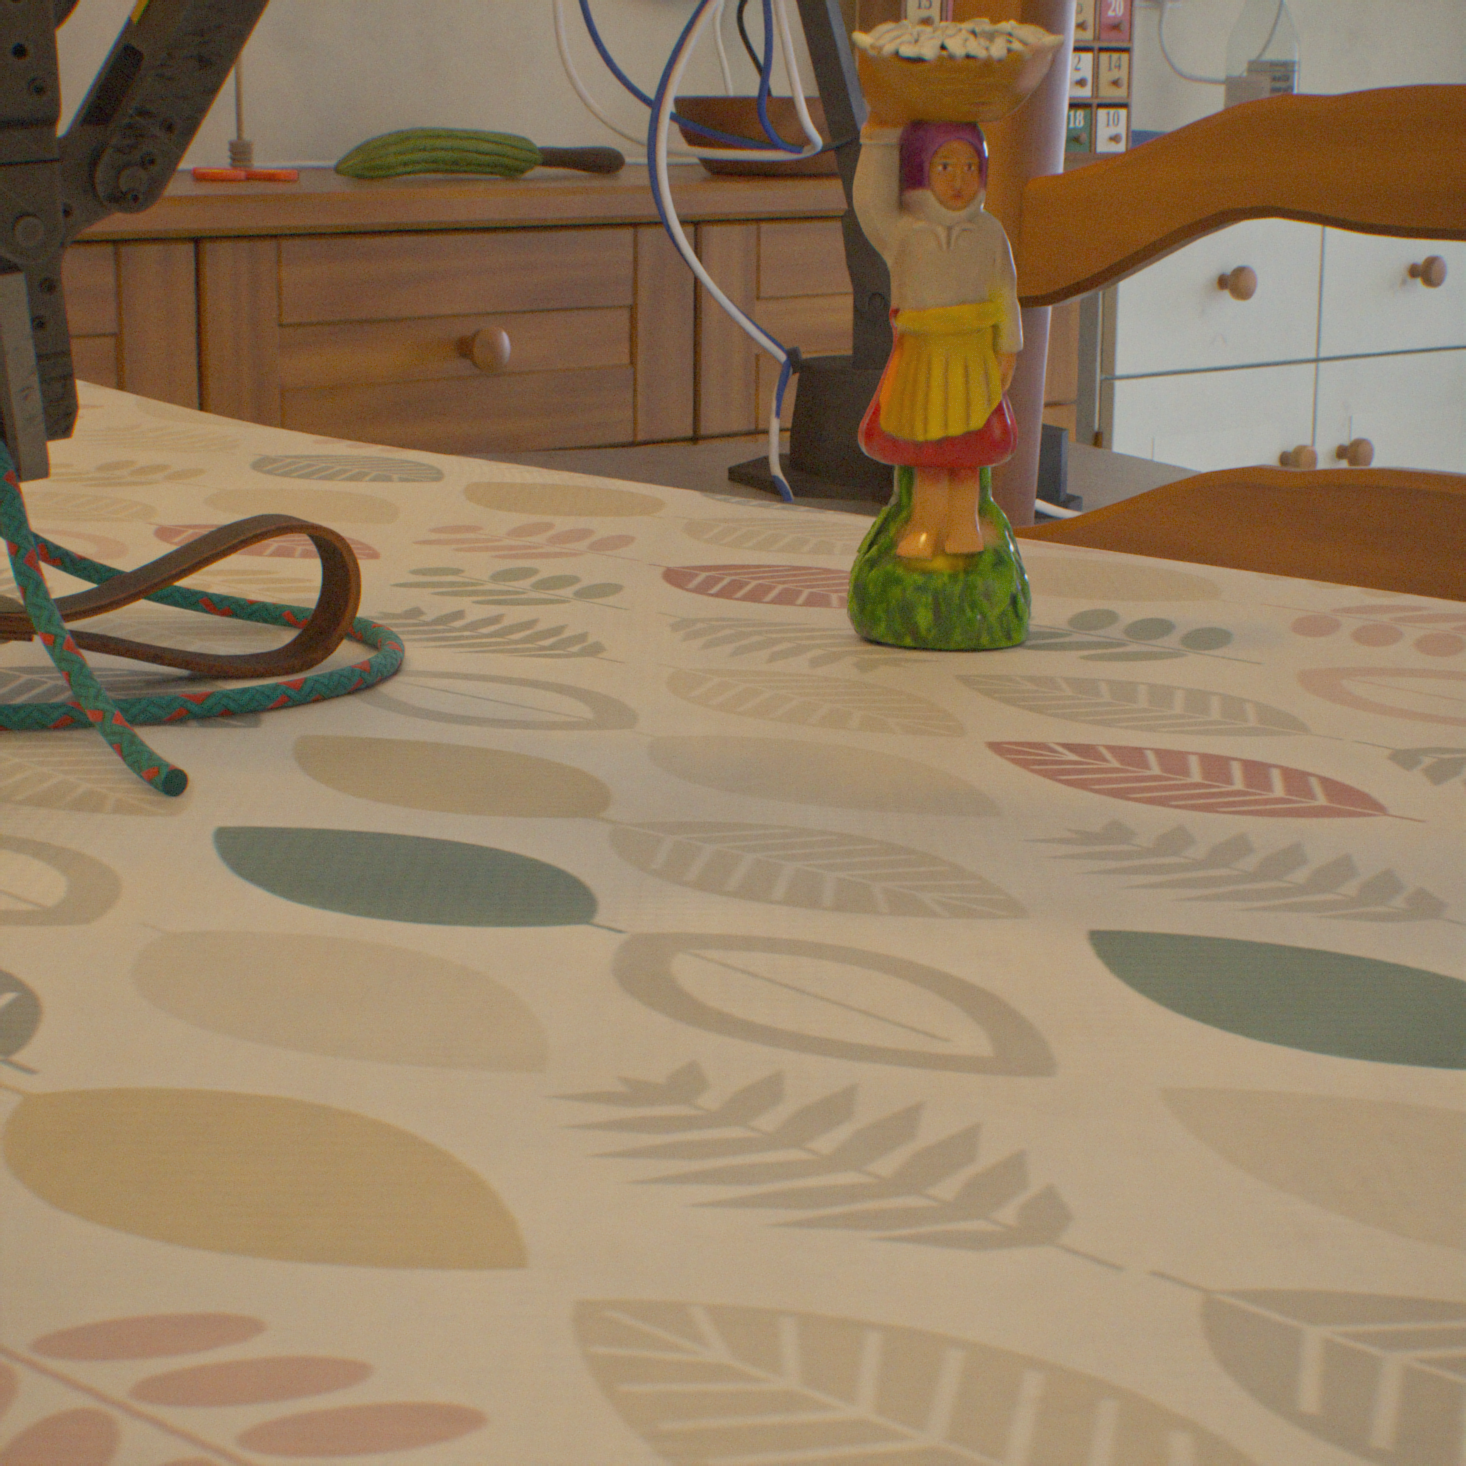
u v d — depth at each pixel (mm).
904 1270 288
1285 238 2928
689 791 480
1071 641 607
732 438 2462
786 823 460
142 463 860
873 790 481
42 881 423
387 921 405
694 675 571
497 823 458
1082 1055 353
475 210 2226
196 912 408
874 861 438
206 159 2572
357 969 383
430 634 610
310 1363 267
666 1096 337
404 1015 365
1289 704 550
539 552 712
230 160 2587
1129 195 1071
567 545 722
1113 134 3178
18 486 512
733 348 2444
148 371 2086
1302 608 637
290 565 692
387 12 2670
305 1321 276
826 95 2072
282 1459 248
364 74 2664
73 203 516
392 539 730
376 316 2206
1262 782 490
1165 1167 316
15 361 518
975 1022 364
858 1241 296
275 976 380
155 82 510
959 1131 327
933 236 587
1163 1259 291
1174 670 580
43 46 495
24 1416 256
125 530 741
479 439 2287
